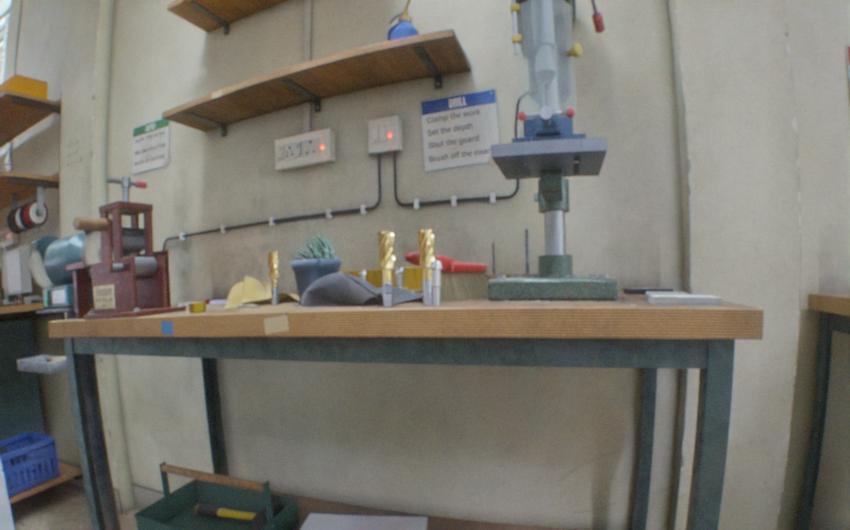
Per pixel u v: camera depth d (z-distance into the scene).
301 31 1.309
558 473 1.239
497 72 1.157
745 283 0.966
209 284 1.524
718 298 0.564
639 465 1.106
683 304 0.583
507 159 0.763
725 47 0.906
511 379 1.248
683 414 1.061
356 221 1.328
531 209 1.178
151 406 1.697
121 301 0.869
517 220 1.193
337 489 1.459
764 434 0.987
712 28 0.909
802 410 1.016
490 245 1.222
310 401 1.448
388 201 1.292
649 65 1.037
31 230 1.890
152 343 0.868
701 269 0.996
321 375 1.424
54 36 1.715
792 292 0.931
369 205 1.310
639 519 1.152
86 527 1.593
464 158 1.209
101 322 0.872
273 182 1.398
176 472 1.208
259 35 1.356
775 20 0.855
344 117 1.301
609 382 1.170
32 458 1.632
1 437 1.704
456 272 0.826
